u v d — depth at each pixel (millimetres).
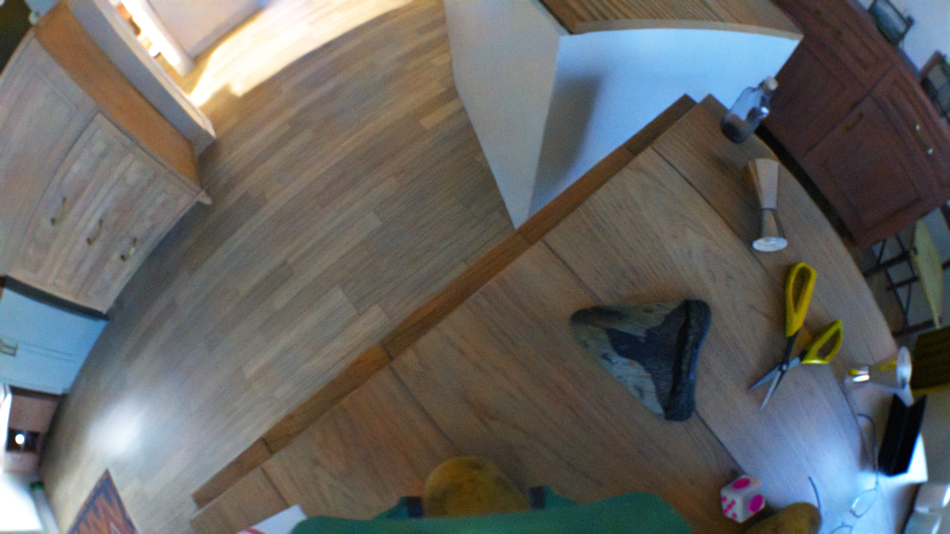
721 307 276
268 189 1221
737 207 307
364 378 300
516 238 336
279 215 1179
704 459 233
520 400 262
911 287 734
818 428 223
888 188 595
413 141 1247
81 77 424
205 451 900
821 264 281
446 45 1428
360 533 52
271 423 943
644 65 460
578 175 769
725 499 208
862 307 258
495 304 288
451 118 1275
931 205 409
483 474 198
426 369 273
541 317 283
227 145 1324
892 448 178
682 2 387
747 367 256
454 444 254
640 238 301
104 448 855
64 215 595
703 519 213
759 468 222
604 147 680
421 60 1400
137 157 769
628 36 394
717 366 259
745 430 237
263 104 1389
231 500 232
